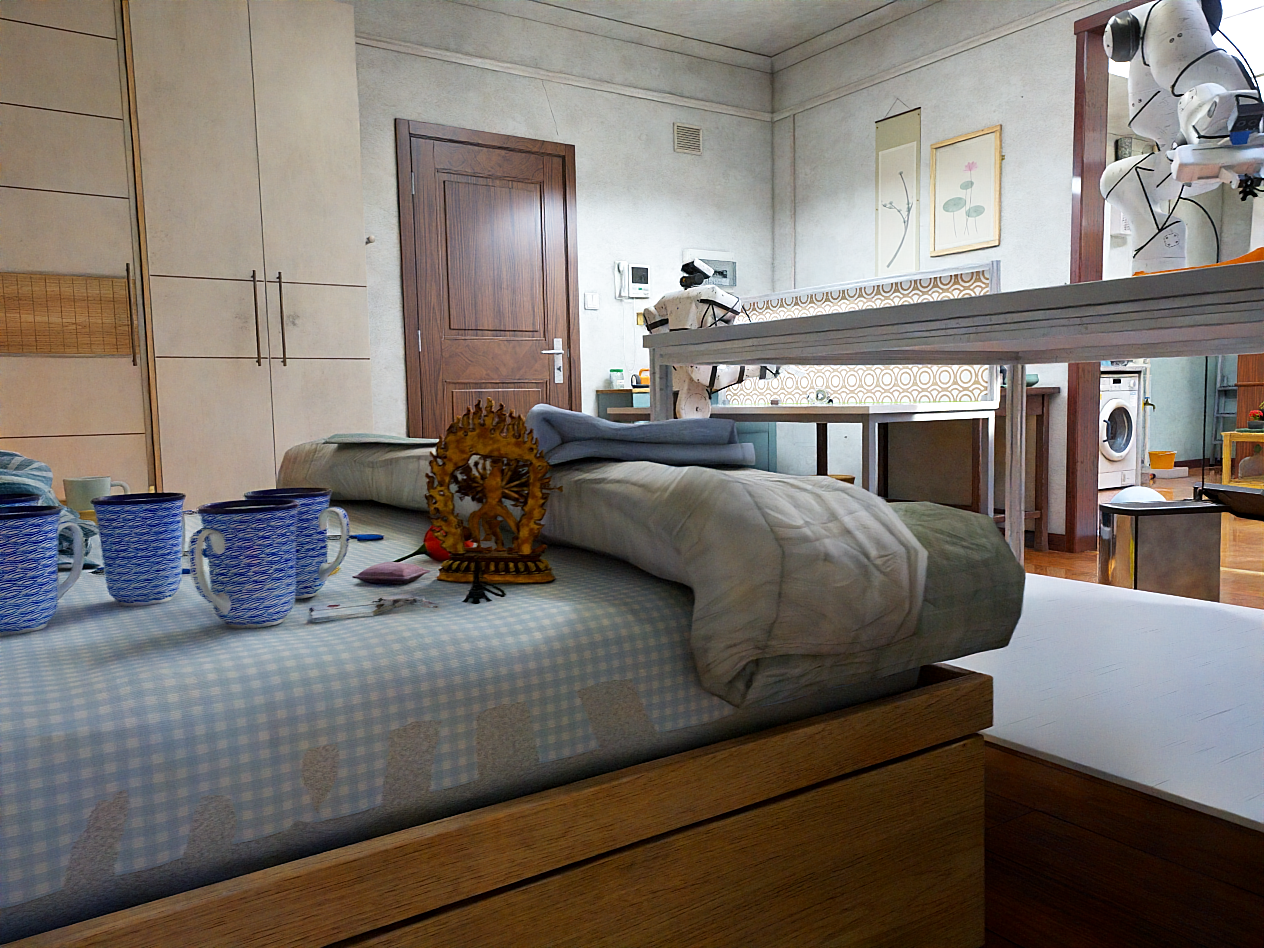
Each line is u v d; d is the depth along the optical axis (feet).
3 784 2.396
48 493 4.558
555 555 4.535
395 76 15.217
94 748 2.498
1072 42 14.284
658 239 18.142
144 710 2.588
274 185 12.356
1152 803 5.855
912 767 3.988
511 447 3.848
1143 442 27.778
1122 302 4.066
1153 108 7.223
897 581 3.503
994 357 8.920
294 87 12.429
